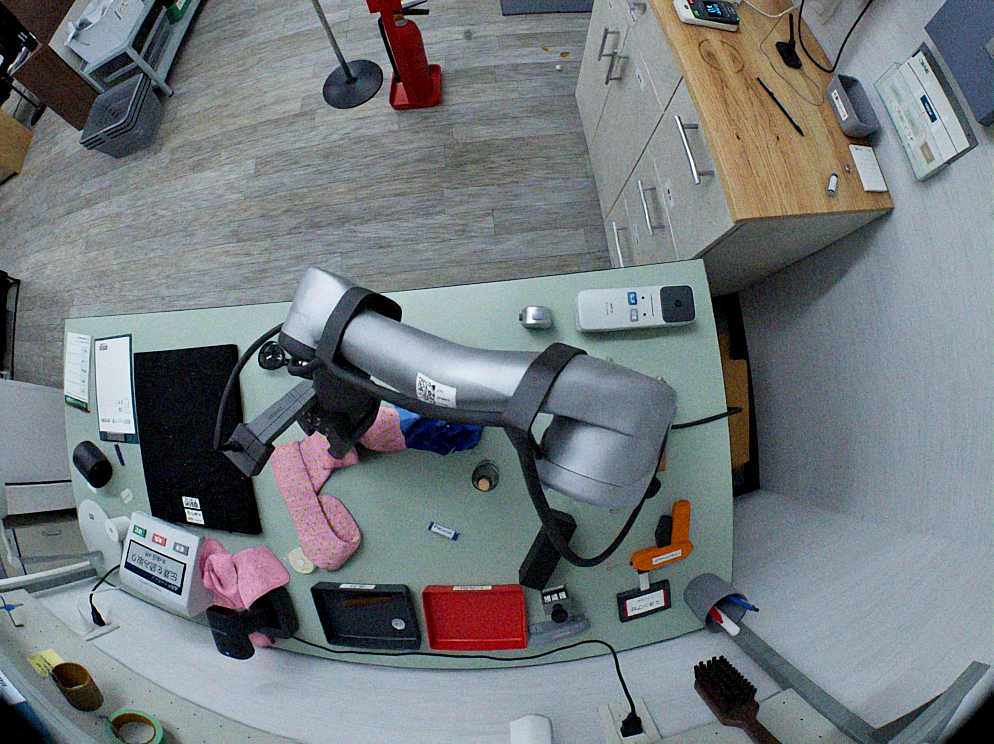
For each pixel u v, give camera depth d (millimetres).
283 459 616
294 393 419
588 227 1608
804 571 570
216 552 561
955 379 446
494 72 1830
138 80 1631
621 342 674
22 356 1465
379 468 624
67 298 1574
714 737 210
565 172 1675
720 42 735
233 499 576
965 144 393
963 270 440
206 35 2057
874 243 713
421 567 573
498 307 696
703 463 610
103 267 1619
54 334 1512
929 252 536
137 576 443
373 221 1635
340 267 1585
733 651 412
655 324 641
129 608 448
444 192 1661
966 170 406
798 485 976
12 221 1771
